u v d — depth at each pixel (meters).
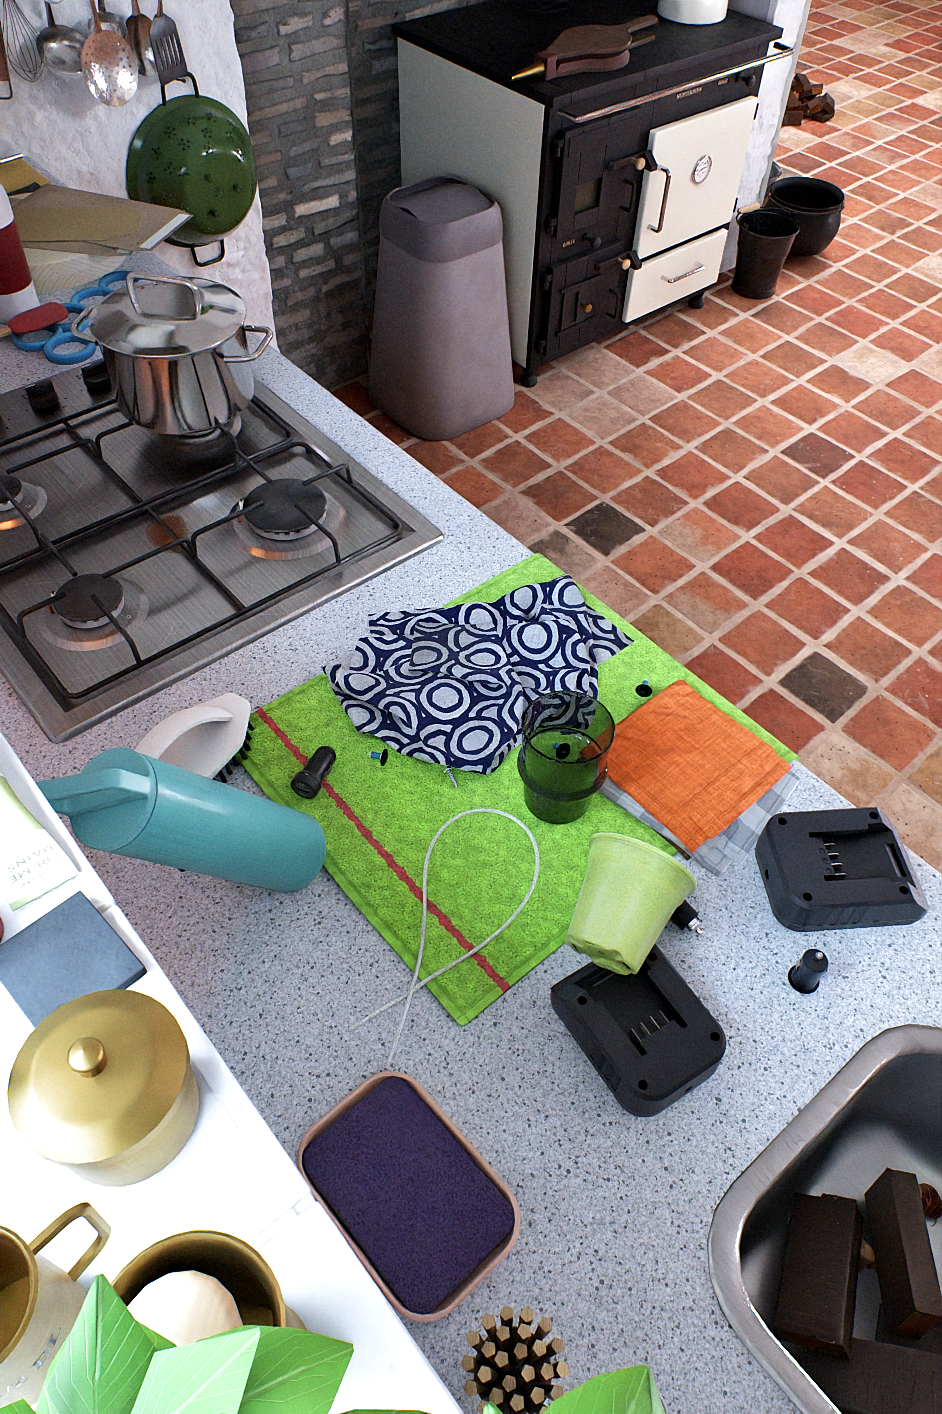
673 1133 0.751
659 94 2.440
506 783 0.946
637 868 0.770
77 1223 0.352
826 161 4.081
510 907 0.863
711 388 2.999
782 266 3.288
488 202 2.505
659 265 2.953
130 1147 0.323
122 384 1.173
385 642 1.049
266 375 1.381
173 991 0.407
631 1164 0.736
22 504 1.178
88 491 1.206
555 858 0.895
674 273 3.024
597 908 0.768
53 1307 0.297
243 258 2.233
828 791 0.957
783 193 3.517
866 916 0.844
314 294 2.702
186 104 1.932
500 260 2.567
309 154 2.446
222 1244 0.267
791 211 3.249
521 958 0.833
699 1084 0.767
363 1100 0.747
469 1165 0.720
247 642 1.054
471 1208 0.702
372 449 1.280
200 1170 0.364
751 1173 0.732
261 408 1.309
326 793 0.933
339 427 1.308
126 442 1.270
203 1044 0.393
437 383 2.667
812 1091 0.774
